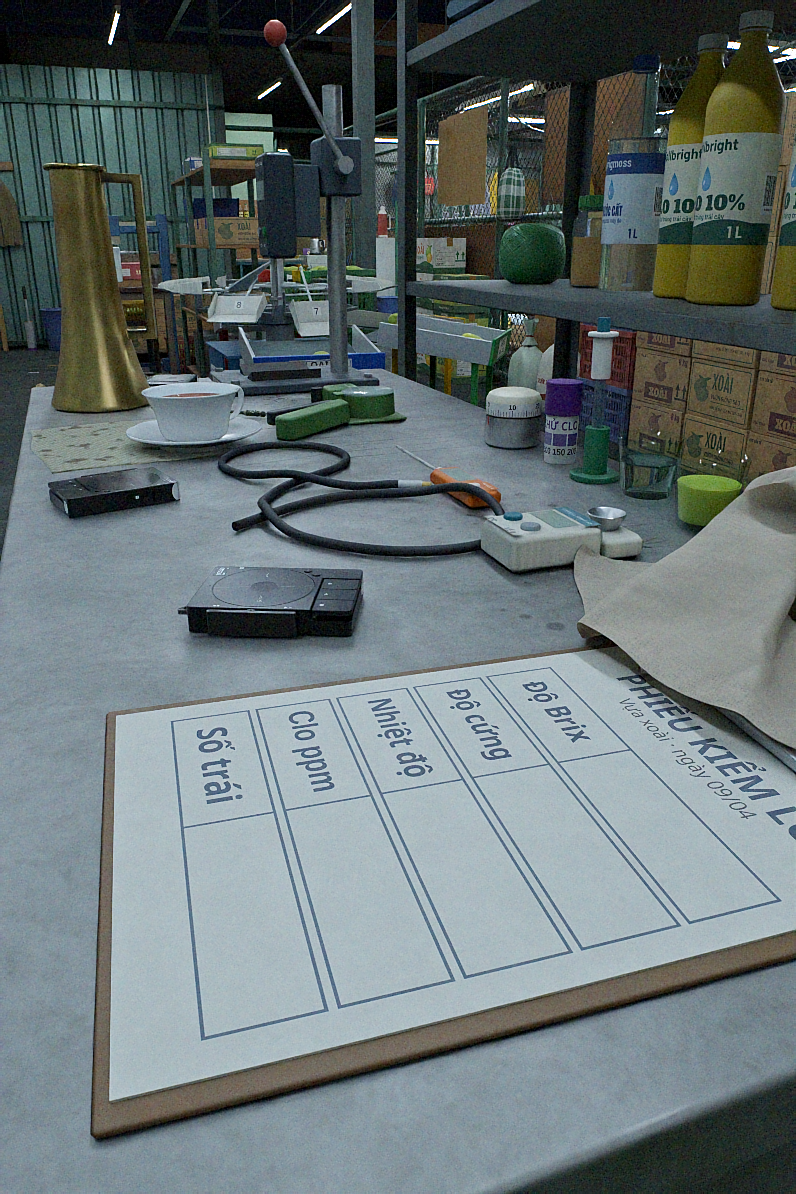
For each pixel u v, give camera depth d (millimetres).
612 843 325
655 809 344
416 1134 223
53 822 343
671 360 4108
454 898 298
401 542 663
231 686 449
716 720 408
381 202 11706
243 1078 234
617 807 345
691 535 678
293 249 1284
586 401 4832
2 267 8521
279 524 674
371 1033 246
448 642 498
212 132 8743
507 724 405
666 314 856
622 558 626
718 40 963
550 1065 242
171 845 324
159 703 432
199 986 262
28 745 396
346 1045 243
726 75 889
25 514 732
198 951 275
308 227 1289
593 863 314
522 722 407
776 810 343
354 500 769
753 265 934
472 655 482
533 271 1384
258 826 334
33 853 326
